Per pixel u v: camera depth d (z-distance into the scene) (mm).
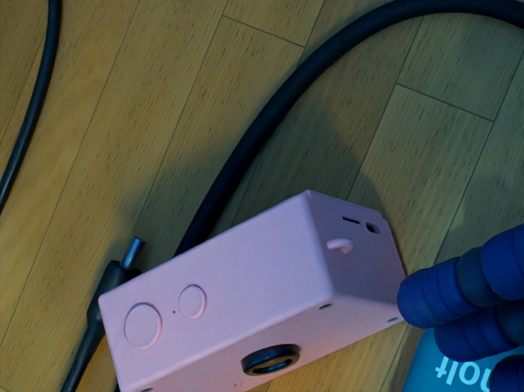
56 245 617
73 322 605
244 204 569
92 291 602
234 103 579
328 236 488
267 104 561
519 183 508
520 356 406
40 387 609
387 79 543
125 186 602
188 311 500
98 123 615
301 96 562
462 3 523
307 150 557
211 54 589
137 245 581
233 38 584
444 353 404
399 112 538
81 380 598
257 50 577
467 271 376
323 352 531
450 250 518
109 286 578
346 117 550
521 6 510
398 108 539
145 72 606
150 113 601
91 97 619
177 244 583
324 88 557
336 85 555
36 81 630
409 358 520
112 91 614
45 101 633
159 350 505
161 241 587
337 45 548
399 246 530
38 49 640
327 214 494
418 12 534
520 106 513
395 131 538
